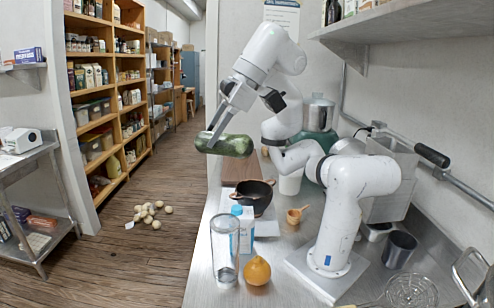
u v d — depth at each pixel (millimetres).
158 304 1217
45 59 1205
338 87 1361
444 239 511
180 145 3998
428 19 408
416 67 691
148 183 2683
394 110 841
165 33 4134
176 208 2248
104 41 2099
